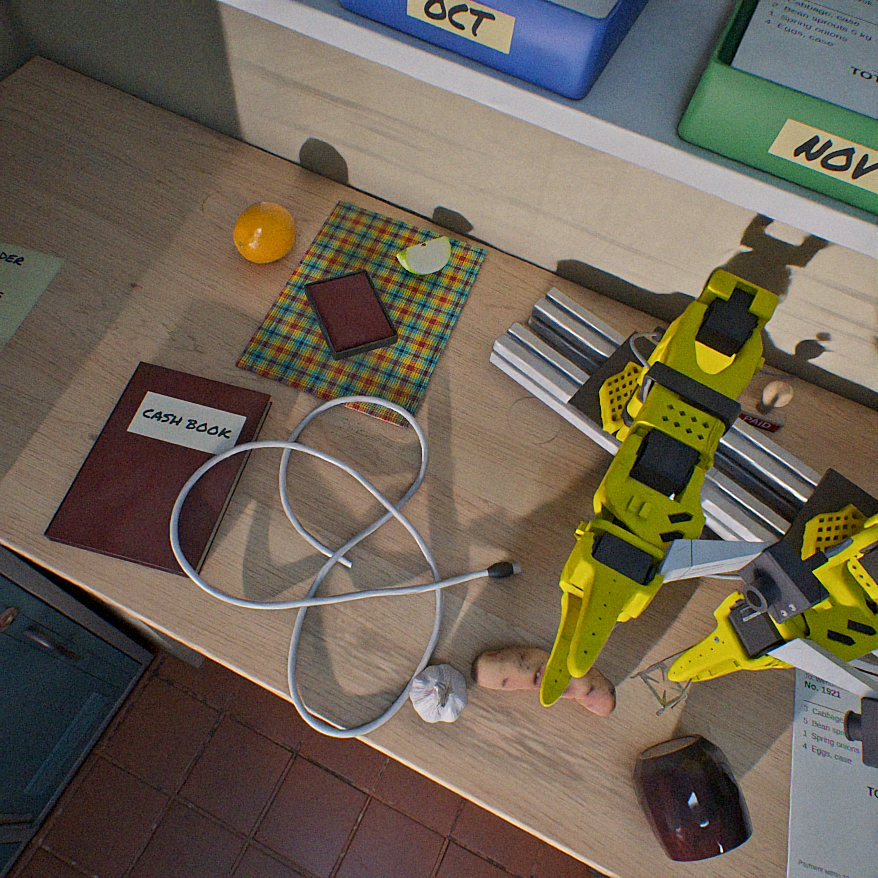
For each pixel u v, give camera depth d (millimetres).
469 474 743
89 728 1141
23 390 743
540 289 875
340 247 873
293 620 654
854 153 374
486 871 1206
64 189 884
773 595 368
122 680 1180
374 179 904
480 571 680
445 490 731
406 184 885
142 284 823
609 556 376
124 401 730
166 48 884
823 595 357
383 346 803
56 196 877
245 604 649
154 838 1186
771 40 445
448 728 621
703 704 650
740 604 458
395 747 609
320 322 797
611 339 794
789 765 631
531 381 785
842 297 735
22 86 967
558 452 765
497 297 862
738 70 369
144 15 857
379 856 1203
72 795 1207
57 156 910
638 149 420
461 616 669
